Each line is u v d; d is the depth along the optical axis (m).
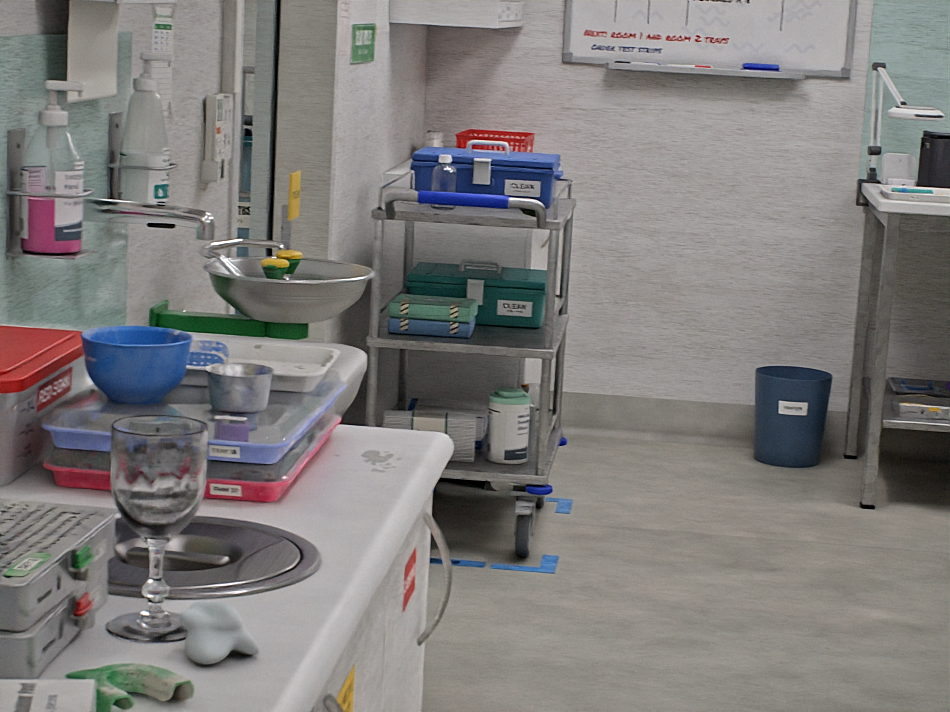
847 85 6.171
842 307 6.290
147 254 3.140
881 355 5.581
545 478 4.929
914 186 5.854
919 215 5.508
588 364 6.411
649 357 6.385
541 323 5.228
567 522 5.340
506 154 5.146
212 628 1.446
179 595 1.596
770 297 6.309
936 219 5.505
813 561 5.085
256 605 1.592
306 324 3.190
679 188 6.282
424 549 2.224
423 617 2.261
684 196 6.285
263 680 1.420
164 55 2.856
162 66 3.140
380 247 4.883
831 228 6.251
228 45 3.540
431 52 6.294
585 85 6.259
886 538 5.349
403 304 4.971
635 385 6.406
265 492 1.906
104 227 2.874
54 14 2.601
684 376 6.383
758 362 6.349
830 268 6.273
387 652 1.972
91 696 1.244
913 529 5.459
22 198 2.453
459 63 6.291
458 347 4.896
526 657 4.222
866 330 6.217
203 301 3.535
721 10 6.164
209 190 3.521
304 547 1.749
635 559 5.016
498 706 3.919
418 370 5.606
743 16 6.160
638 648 4.320
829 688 4.127
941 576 5.009
